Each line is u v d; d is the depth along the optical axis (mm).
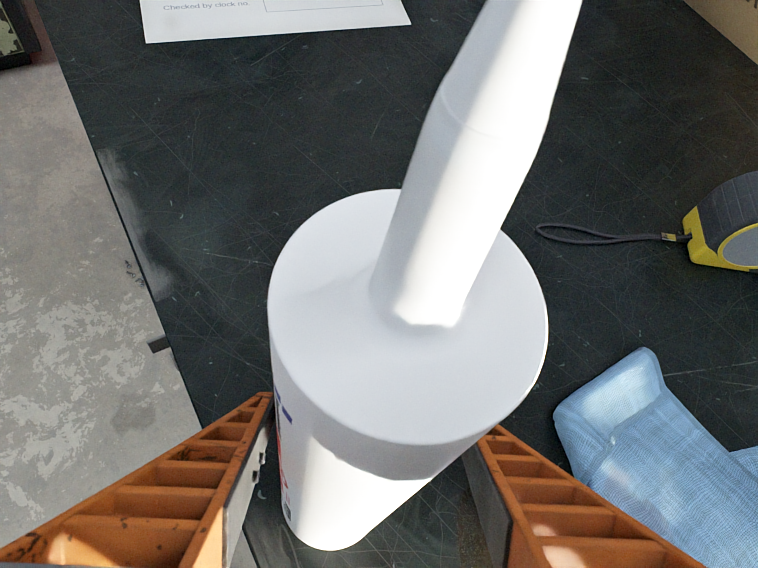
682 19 529
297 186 376
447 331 94
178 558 95
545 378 333
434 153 61
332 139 400
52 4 427
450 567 277
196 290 330
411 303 83
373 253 102
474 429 89
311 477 134
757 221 343
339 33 455
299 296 95
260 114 402
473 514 291
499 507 110
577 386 334
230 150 383
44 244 1334
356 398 88
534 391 328
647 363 330
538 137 58
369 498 133
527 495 118
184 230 348
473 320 98
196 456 126
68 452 1124
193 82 408
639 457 305
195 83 408
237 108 402
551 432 318
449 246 70
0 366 1186
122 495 104
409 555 278
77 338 1237
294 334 92
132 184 359
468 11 491
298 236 101
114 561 95
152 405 1190
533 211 393
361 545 277
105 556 95
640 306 367
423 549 280
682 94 476
